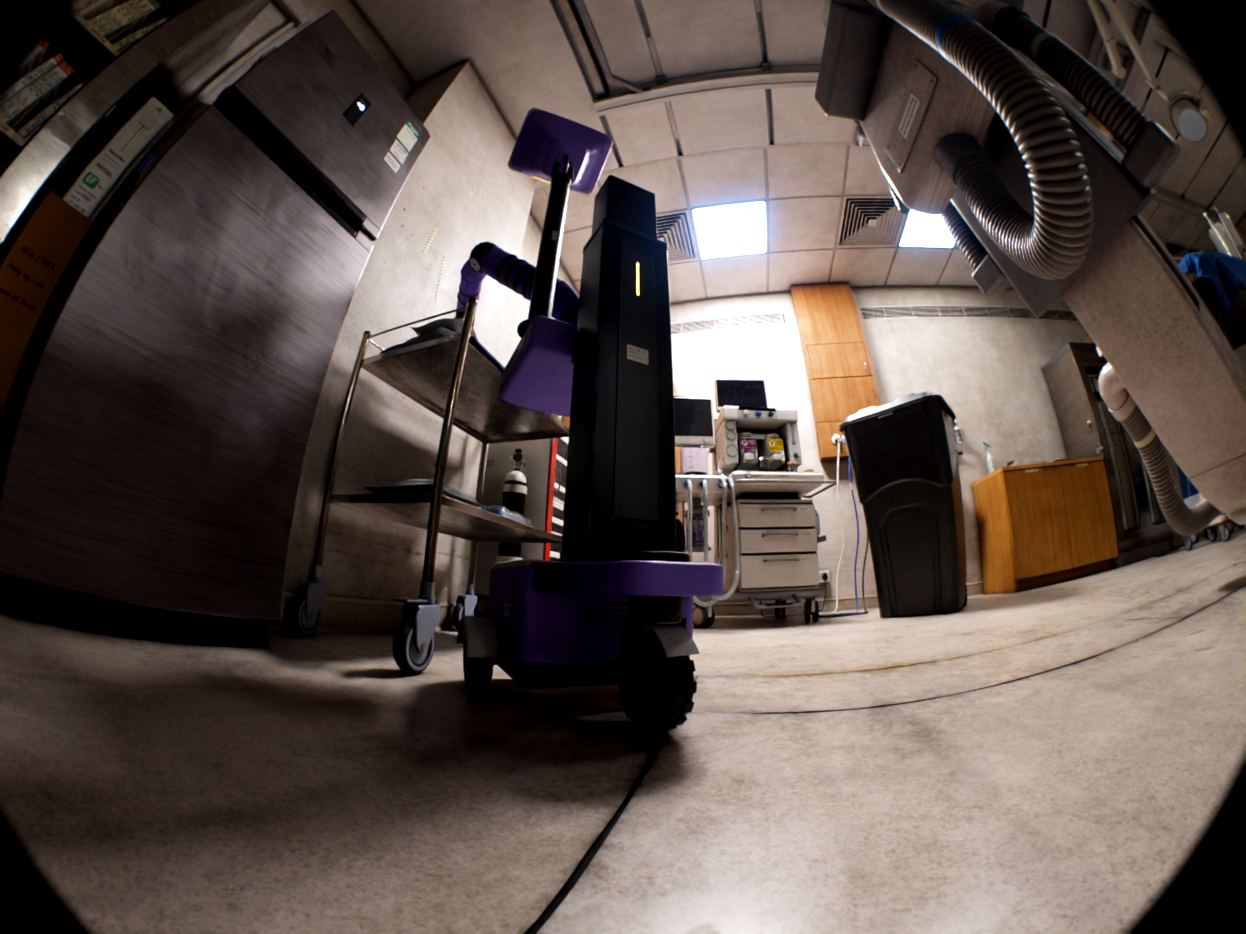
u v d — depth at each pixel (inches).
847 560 112.03
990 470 93.95
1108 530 66.67
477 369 48.51
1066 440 92.06
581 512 26.52
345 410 43.17
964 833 6.10
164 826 3.81
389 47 59.23
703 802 12.06
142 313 16.26
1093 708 8.87
